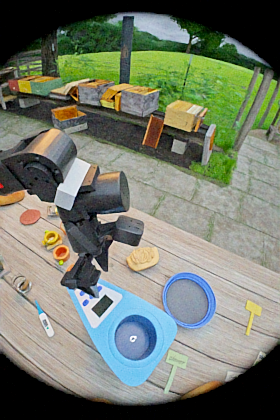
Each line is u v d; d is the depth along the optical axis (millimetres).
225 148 2892
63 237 686
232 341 480
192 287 591
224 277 627
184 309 539
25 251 628
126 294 366
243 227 1817
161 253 676
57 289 552
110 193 223
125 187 254
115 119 3456
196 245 713
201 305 551
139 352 365
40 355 419
